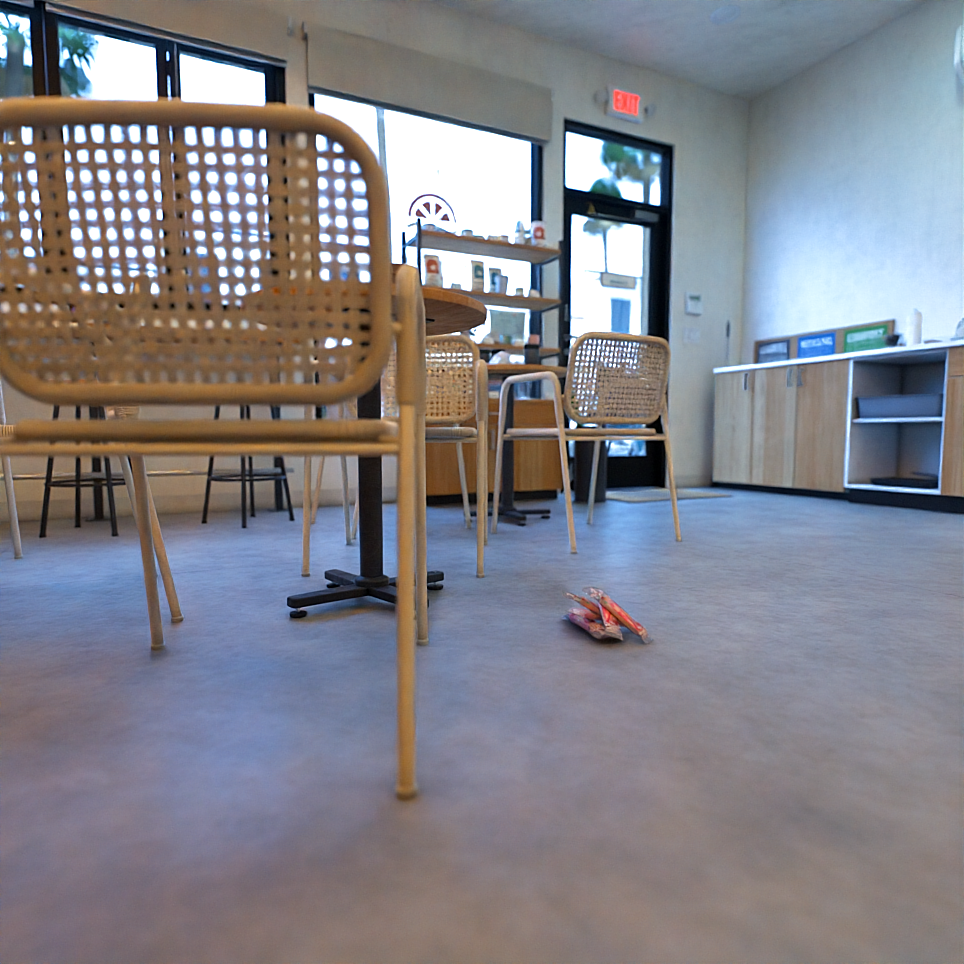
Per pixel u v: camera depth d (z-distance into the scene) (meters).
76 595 1.739
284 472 3.190
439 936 0.559
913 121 4.034
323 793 0.782
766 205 5.026
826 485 4.187
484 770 0.835
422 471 1.252
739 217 5.189
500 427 2.724
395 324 0.824
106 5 3.163
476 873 0.639
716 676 1.156
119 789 0.791
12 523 2.218
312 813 0.741
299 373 3.764
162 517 3.351
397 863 0.654
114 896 0.608
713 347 5.168
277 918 0.580
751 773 0.827
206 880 0.630
